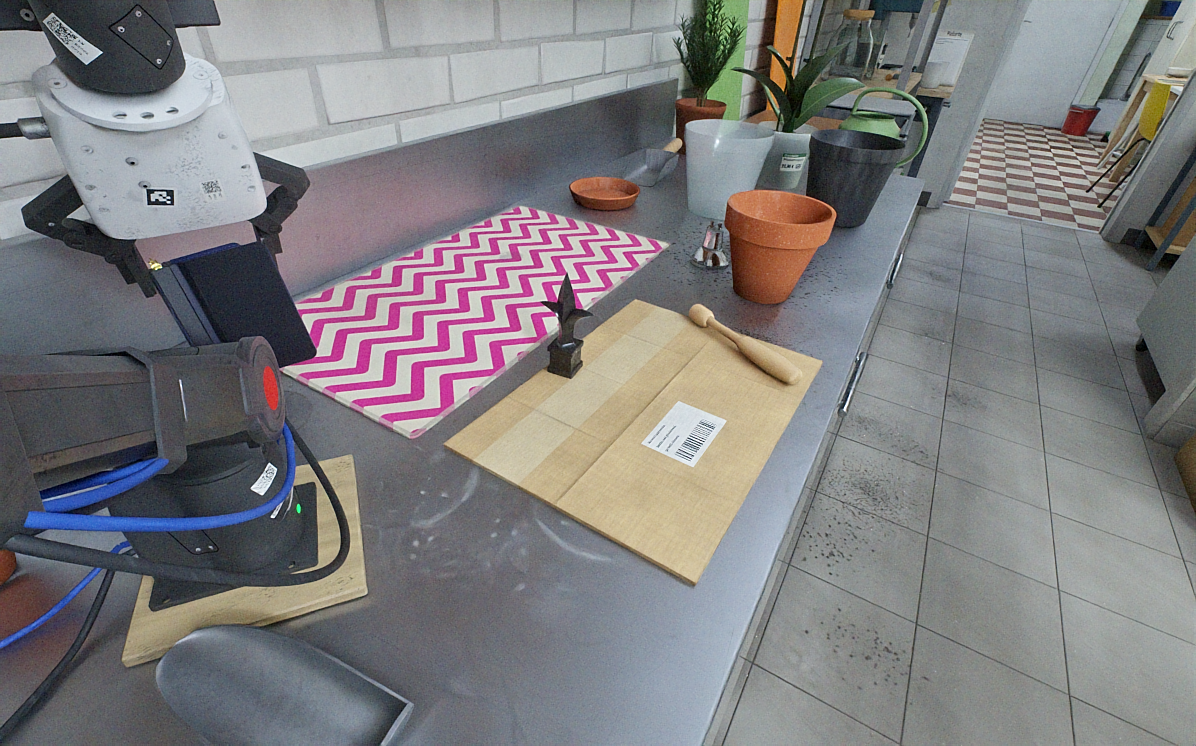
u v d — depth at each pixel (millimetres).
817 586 1397
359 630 348
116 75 286
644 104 1308
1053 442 1890
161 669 294
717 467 471
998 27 3310
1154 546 1544
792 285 711
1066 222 3780
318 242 698
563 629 354
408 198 798
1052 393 2126
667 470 466
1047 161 5194
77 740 293
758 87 2066
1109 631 1329
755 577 391
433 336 624
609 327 654
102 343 536
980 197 4173
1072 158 5335
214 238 592
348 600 364
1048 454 1839
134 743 293
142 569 164
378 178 743
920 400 2055
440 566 388
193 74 330
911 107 2122
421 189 813
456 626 353
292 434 348
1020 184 4510
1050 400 2088
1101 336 2506
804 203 723
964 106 3565
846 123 1183
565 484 449
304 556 374
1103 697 1202
